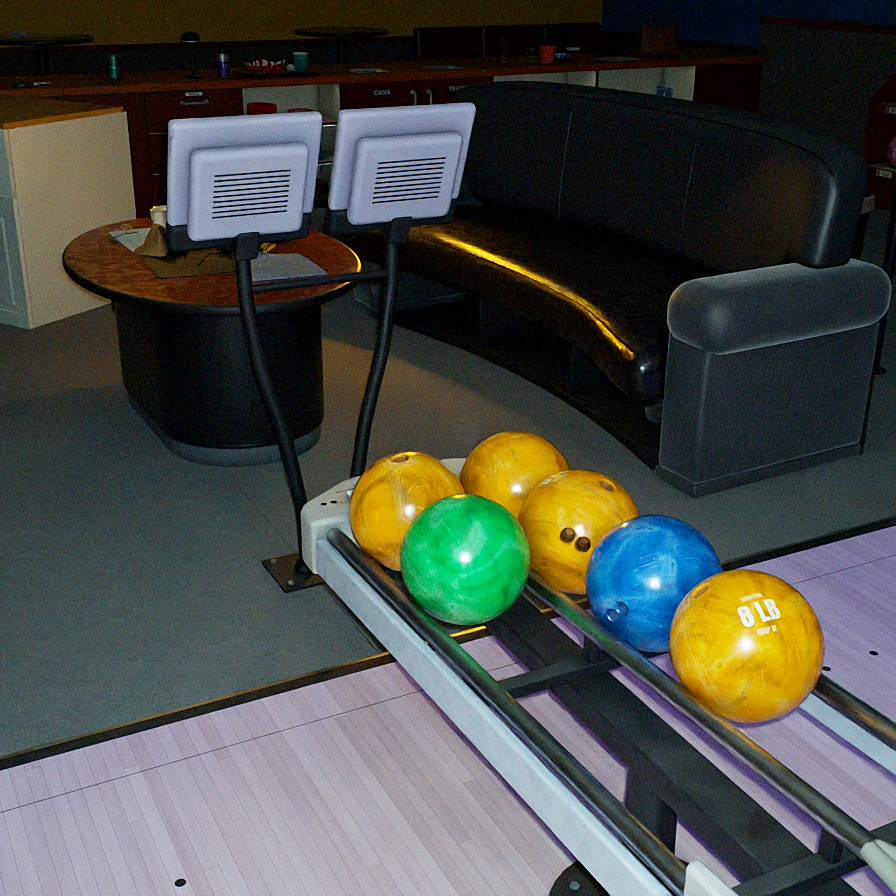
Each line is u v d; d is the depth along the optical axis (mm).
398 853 2032
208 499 3314
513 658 2583
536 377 4147
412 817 2115
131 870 1993
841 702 1704
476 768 2241
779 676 1628
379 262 4563
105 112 4835
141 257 3636
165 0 9875
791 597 1672
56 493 3344
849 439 3559
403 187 2616
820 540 3099
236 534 3121
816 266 3300
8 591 2844
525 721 1655
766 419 3346
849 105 7358
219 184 2411
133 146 6272
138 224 4061
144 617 2739
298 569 2919
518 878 1981
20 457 3572
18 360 4384
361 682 2496
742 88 7951
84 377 4221
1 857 2021
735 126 3673
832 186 3239
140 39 9892
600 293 3627
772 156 3479
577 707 1892
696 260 3862
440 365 4365
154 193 6406
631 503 2047
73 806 2138
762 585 1676
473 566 1890
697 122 3836
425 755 2275
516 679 1855
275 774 2221
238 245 2526
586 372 3975
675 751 1748
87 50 9730
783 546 3069
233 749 2289
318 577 2898
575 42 11565
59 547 3049
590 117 4279
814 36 7515
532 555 2036
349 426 3815
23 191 4561
